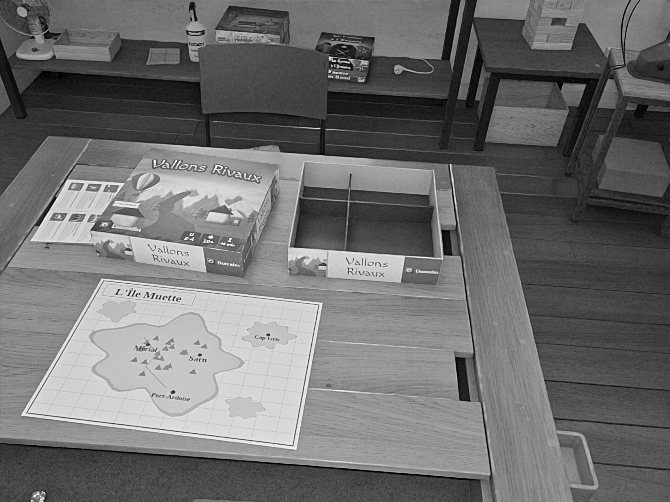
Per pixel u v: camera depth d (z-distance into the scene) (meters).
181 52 2.996
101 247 1.159
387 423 0.928
